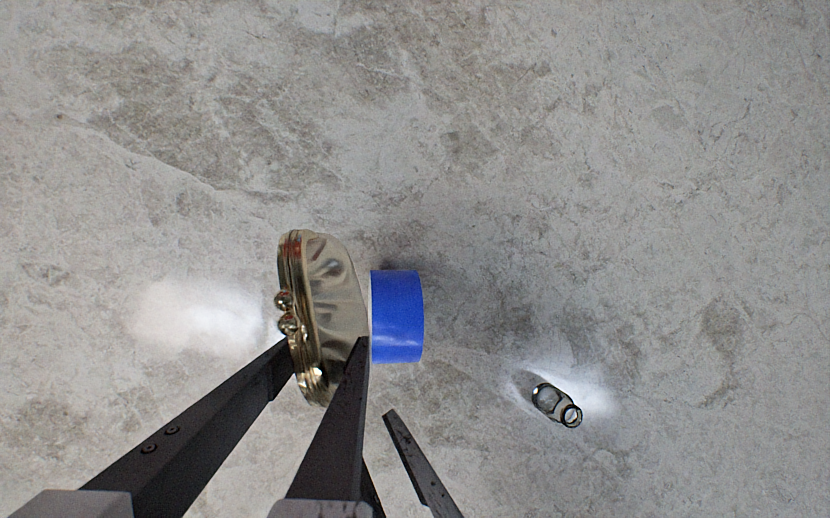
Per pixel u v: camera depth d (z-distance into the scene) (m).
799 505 0.517
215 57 0.415
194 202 0.412
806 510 0.519
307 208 0.428
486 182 0.457
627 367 0.482
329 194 0.431
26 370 0.389
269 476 0.421
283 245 0.159
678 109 0.493
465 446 0.453
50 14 0.393
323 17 0.431
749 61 0.509
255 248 0.420
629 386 0.482
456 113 0.452
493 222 0.458
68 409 0.394
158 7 0.407
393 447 0.441
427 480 0.126
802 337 0.519
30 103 0.390
